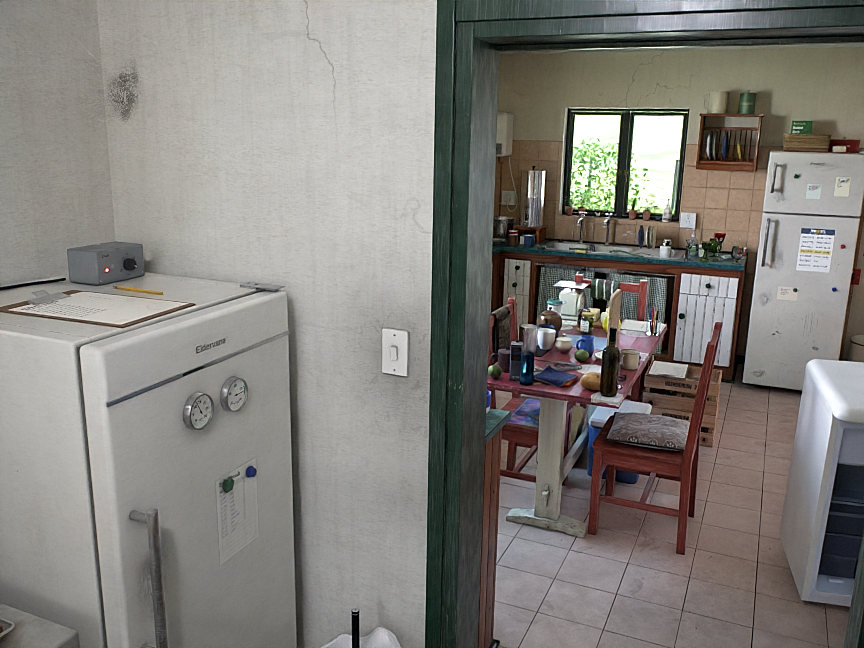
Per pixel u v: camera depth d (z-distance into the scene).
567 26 1.608
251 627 1.950
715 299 5.839
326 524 2.158
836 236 5.352
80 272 1.933
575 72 6.465
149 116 2.104
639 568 3.397
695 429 3.364
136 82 2.098
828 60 5.717
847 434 3.009
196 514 1.702
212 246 2.111
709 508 3.950
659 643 2.902
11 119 1.905
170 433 1.596
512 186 6.890
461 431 1.915
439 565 2.014
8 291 1.842
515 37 1.667
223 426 1.754
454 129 1.756
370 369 1.991
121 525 1.499
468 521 2.041
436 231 1.816
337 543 2.156
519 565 3.404
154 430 1.552
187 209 2.119
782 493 4.129
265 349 1.869
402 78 1.786
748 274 6.252
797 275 5.503
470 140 1.747
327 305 2.002
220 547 1.794
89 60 2.094
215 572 1.789
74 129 2.076
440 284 1.841
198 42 1.990
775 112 5.930
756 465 4.471
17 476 1.572
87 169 2.130
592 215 6.762
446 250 1.816
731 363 5.909
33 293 1.731
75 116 2.074
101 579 1.536
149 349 1.514
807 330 5.554
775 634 2.965
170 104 2.067
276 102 1.934
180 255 2.163
